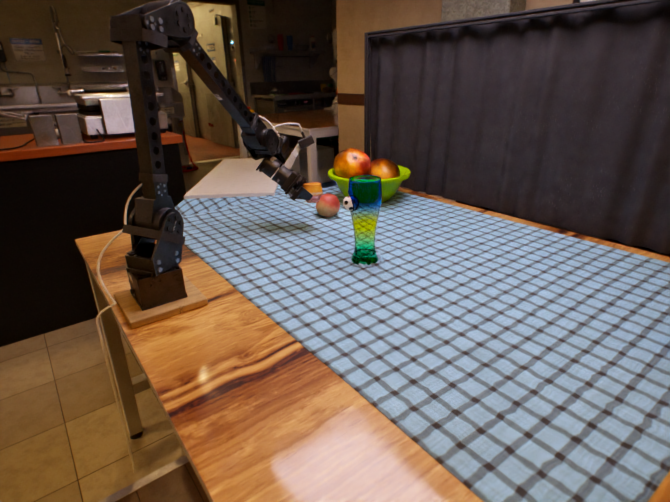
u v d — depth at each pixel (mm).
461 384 650
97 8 5088
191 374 689
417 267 1038
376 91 1761
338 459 532
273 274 1020
